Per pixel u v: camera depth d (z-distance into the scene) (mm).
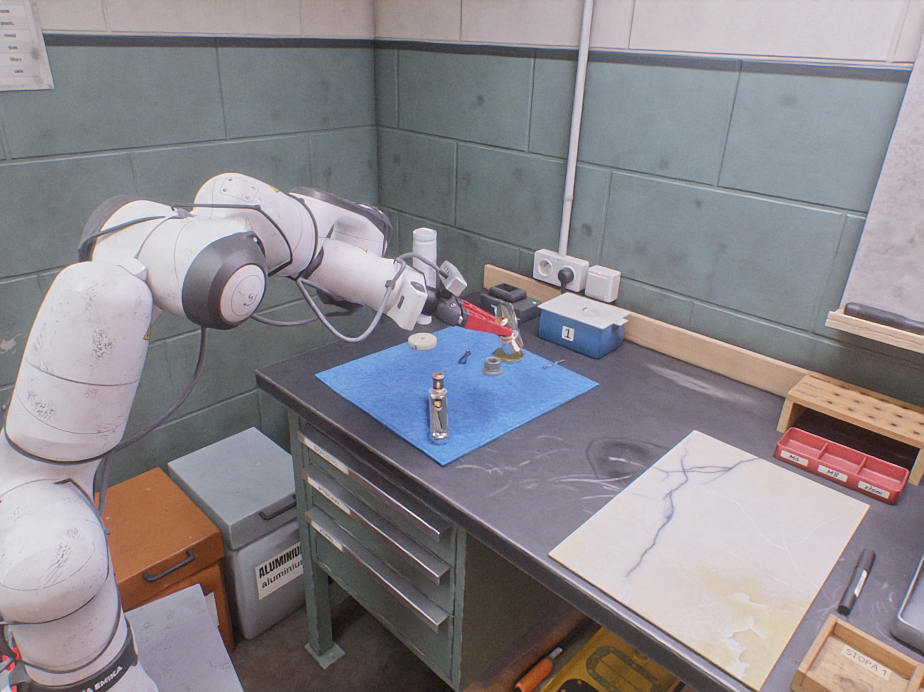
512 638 1372
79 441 657
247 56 1663
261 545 1687
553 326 1531
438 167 1890
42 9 1327
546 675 1468
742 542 948
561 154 1584
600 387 1363
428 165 1917
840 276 1229
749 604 844
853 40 1108
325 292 985
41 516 650
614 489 1058
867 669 754
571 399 1314
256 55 1679
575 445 1168
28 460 694
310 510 1467
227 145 1701
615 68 1422
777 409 1303
